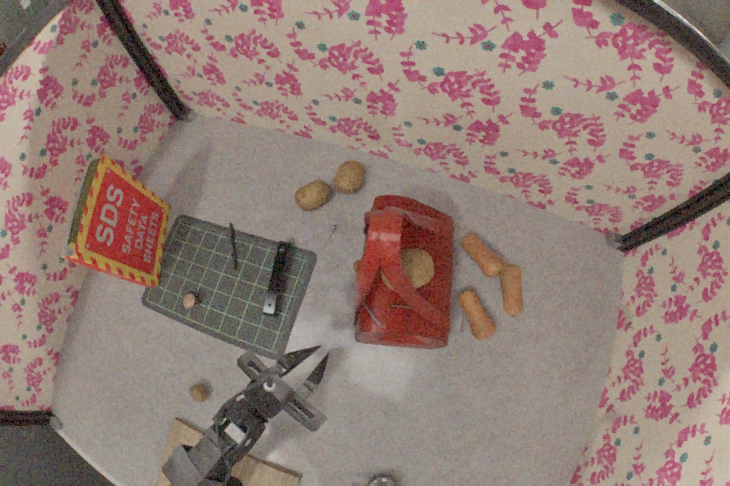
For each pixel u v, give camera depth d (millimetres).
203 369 696
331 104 735
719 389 286
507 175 764
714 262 420
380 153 878
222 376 693
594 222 790
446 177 871
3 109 320
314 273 781
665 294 567
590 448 591
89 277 769
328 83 664
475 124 639
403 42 497
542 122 554
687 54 249
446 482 607
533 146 629
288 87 714
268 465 608
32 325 562
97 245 540
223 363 703
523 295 760
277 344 720
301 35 542
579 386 675
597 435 595
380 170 878
